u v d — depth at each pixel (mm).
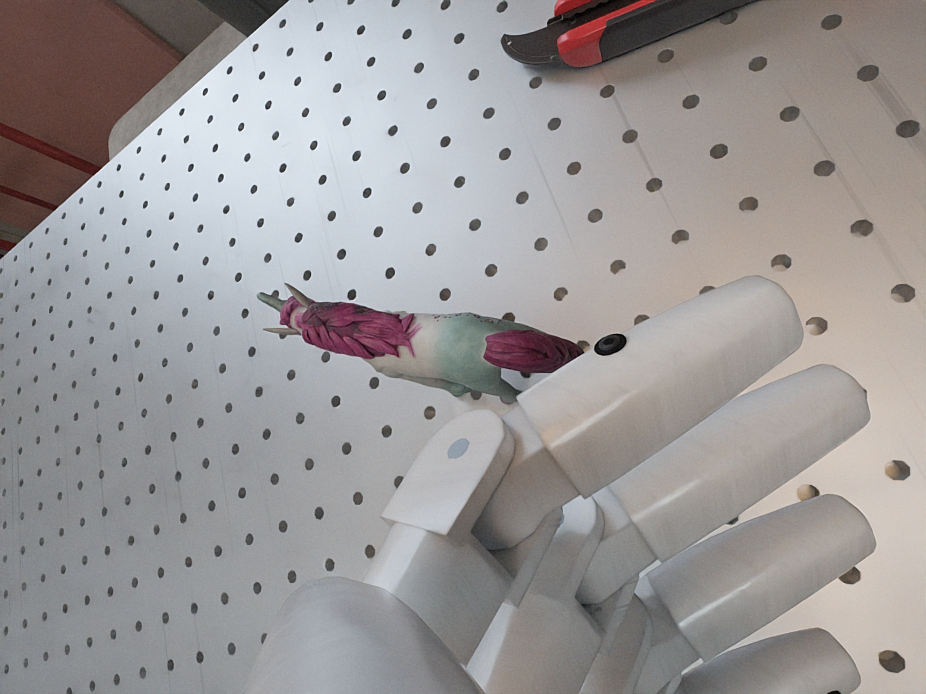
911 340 168
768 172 195
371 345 181
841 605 165
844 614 165
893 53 182
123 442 352
